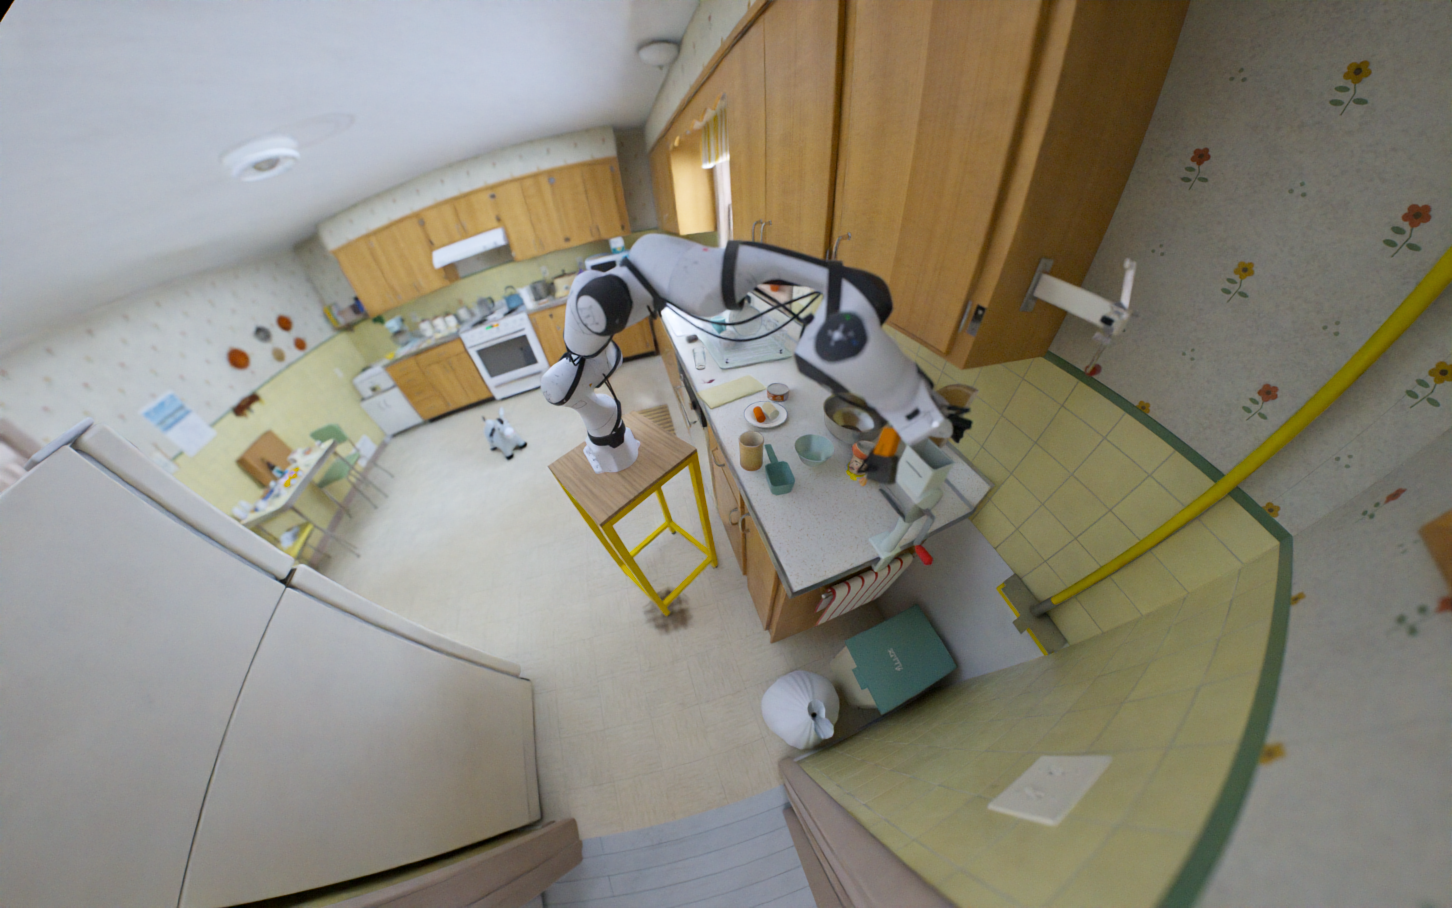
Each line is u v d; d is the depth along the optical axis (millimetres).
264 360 1320
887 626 1024
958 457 786
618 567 1698
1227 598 189
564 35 638
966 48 181
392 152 1017
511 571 1679
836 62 346
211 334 862
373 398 2457
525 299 2536
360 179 1114
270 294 1311
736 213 997
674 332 1695
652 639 1417
